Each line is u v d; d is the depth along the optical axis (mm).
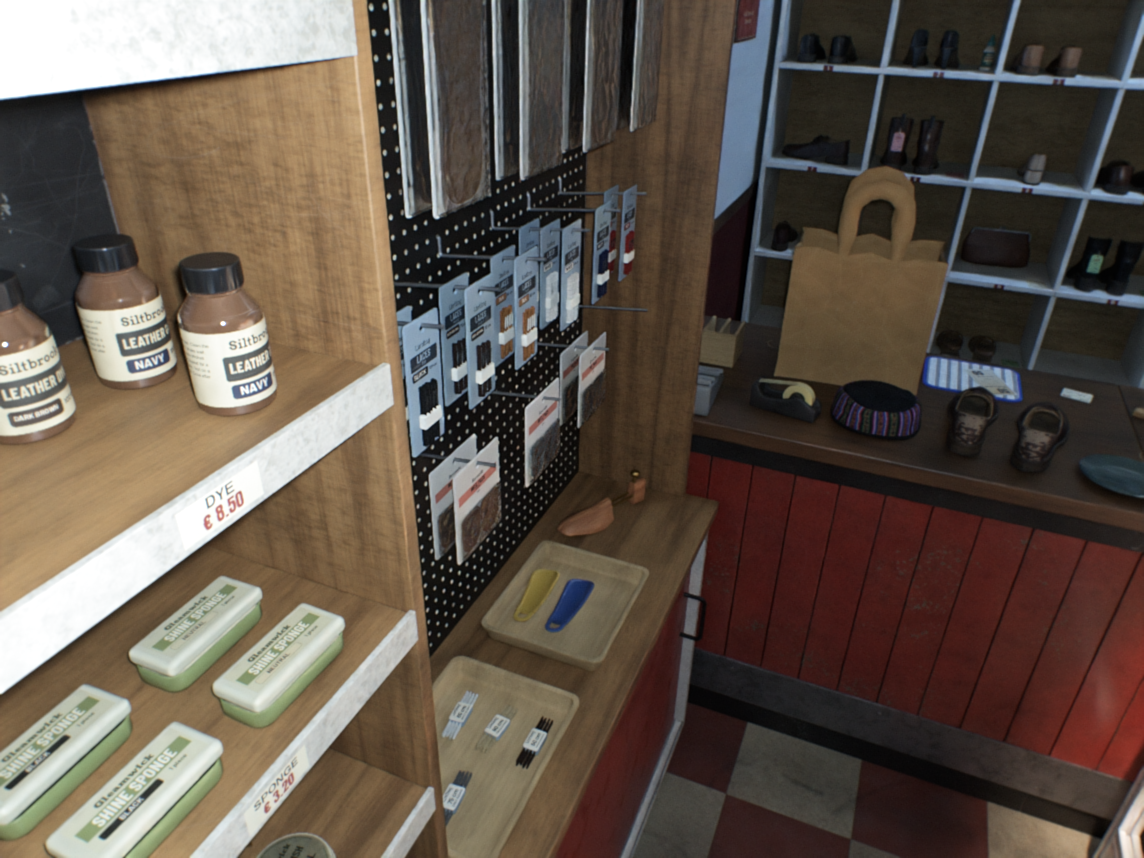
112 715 572
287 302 606
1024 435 1587
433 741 811
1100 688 1721
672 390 1645
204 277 485
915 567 1768
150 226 627
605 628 1392
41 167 578
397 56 768
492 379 1026
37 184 578
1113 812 1841
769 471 1800
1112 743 1770
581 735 1201
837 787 2028
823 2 3064
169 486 456
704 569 1995
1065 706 1775
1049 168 3019
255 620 691
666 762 1960
